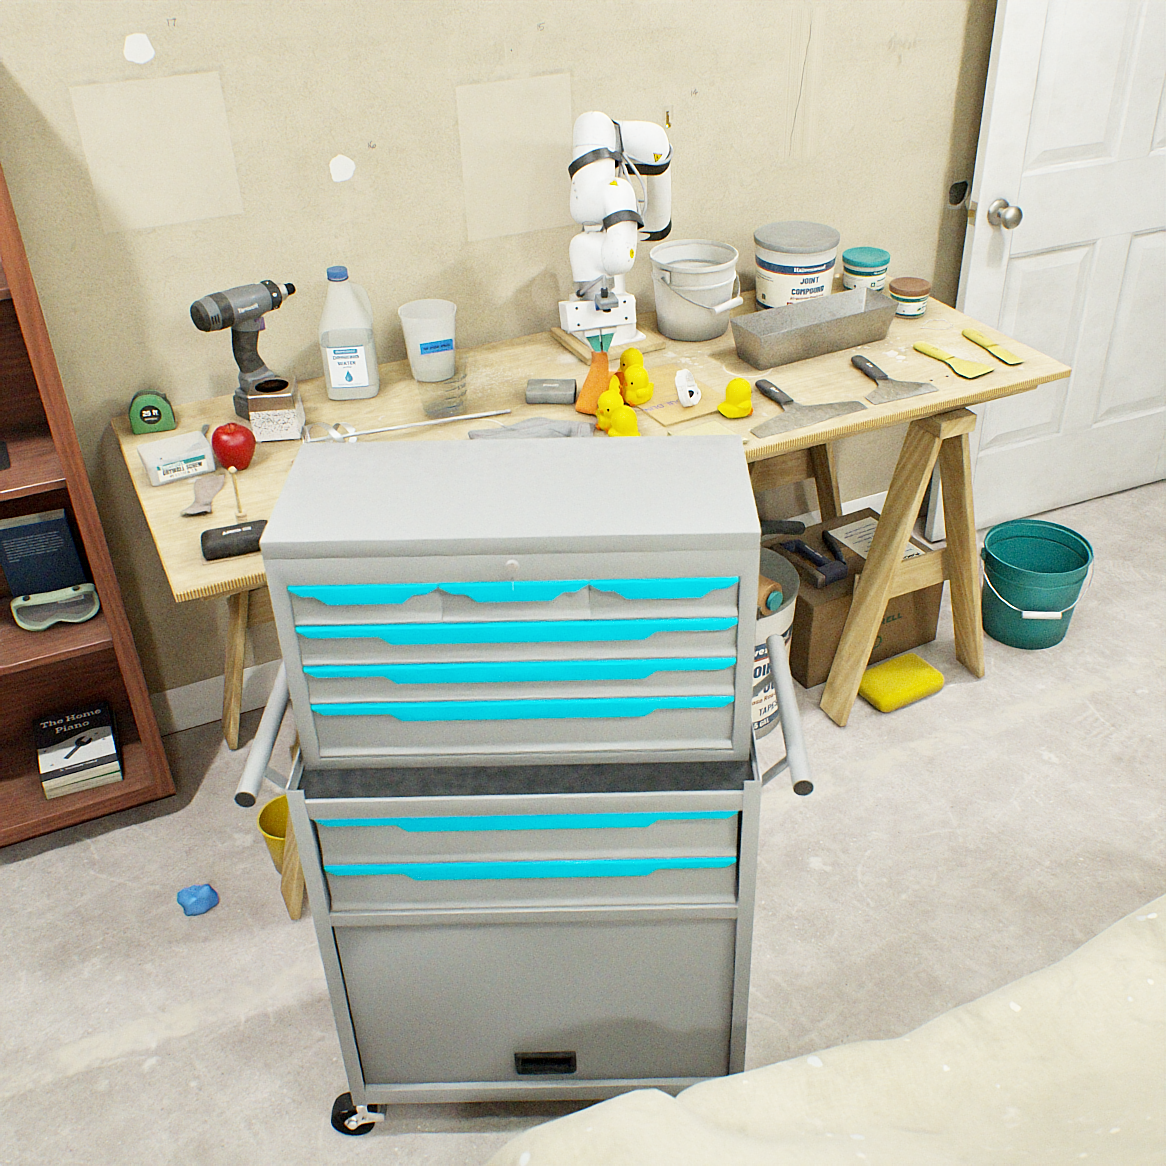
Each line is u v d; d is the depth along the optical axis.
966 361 2.626
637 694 1.655
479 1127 2.078
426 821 1.693
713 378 2.594
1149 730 2.883
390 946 1.836
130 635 2.434
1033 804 2.688
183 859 2.593
